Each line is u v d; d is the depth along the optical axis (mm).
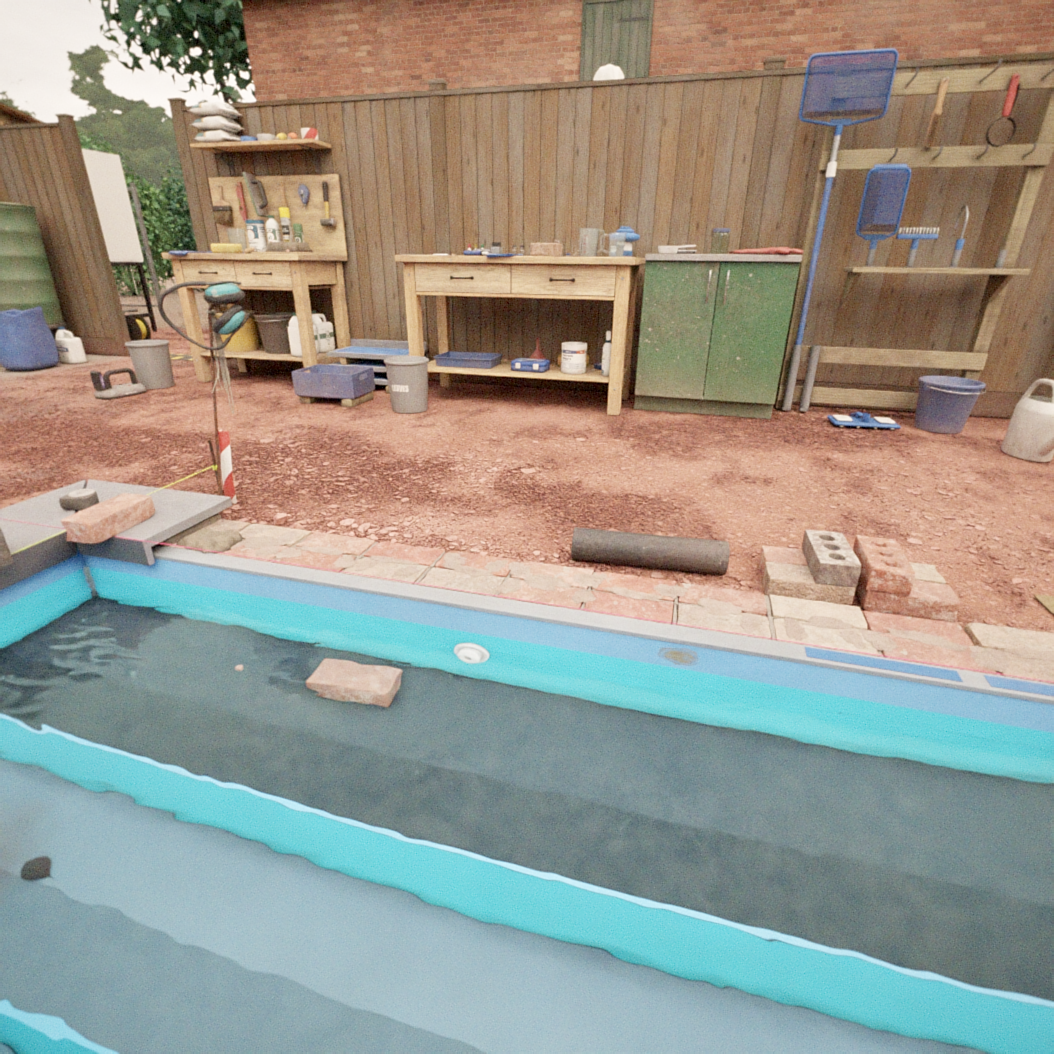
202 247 4519
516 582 1574
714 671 1355
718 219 3549
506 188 3791
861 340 3596
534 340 4122
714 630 1383
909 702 1257
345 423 3293
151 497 1787
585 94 3482
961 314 3414
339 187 4034
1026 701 1190
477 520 2079
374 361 4236
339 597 1573
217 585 1679
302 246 3891
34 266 4798
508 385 4301
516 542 1922
